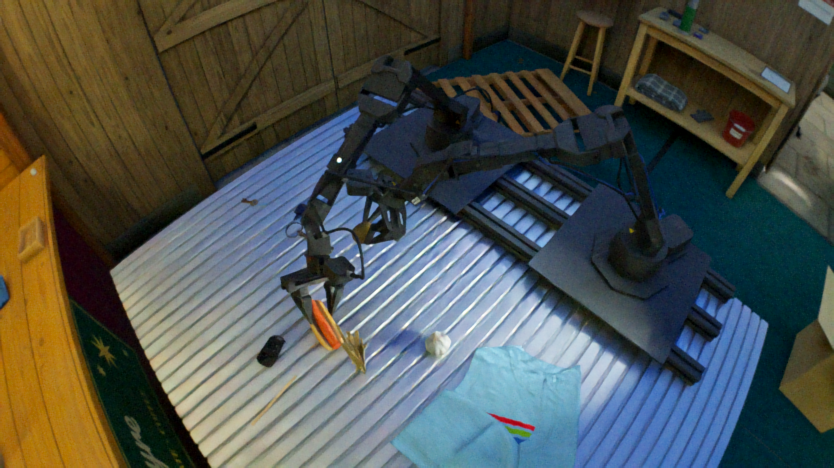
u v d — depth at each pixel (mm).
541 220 1019
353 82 2711
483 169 683
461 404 732
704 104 2595
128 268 918
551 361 795
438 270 930
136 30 1401
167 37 1550
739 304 863
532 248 927
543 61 3395
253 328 832
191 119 1961
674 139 2762
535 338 827
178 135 1931
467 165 690
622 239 827
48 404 631
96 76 1373
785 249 2114
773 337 1729
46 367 686
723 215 2285
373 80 762
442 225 1011
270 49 2052
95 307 1281
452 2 2841
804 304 1844
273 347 805
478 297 888
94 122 1491
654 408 721
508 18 3476
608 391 750
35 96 1160
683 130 2854
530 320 853
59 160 1427
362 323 850
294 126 2570
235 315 849
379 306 873
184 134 1958
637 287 837
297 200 1061
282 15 1979
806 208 2376
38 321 759
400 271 929
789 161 2744
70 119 1375
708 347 796
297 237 985
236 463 653
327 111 2705
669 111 2482
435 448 680
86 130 1477
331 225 1009
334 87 2589
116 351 1207
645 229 794
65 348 725
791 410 1457
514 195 1038
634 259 804
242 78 2042
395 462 674
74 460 568
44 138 1302
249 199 1065
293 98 2399
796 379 1420
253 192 1083
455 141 1050
